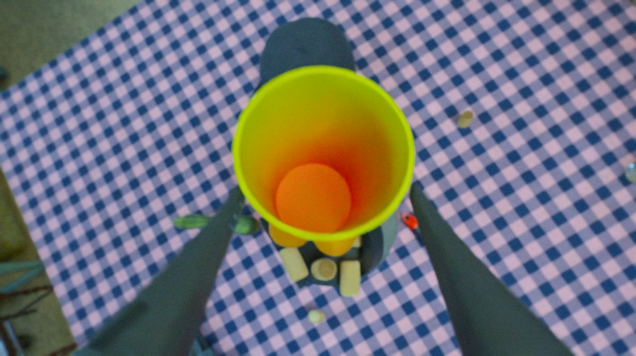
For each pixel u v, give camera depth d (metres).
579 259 0.587
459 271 0.098
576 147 0.610
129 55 0.749
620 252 0.580
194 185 0.693
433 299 0.609
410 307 0.612
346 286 0.356
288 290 0.644
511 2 0.656
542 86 0.630
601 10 0.633
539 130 0.621
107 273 0.694
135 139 0.723
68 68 0.765
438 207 0.627
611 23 0.628
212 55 0.724
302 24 0.591
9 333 1.631
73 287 0.700
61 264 0.709
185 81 0.724
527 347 0.075
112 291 0.688
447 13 0.670
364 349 0.614
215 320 0.654
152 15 0.754
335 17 0.699
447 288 0.102
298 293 0.641
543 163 0.613
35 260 1.456
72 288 0.700
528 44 0.642
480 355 0.079
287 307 0.640
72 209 0.722
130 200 0.707
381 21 0.685
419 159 0.642
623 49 0.620
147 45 0.747
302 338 0.630
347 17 0.695
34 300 1.515
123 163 0.719
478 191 0.622
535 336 0.078
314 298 0.636
